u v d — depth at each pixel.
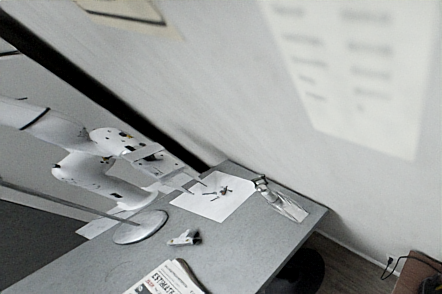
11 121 0.409
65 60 0.863
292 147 0.403
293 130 0.340
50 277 0.479
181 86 0.432
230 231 0.573
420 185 0.284
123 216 0.729
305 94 0.245
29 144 0.778
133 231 0.555
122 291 0.460
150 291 0.448
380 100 0.195
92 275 0.483
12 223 0.847
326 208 0.636
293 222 0.597
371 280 1.143
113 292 0.458
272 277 0.499
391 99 0.188
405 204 0.358
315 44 0.180
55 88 0.783
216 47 0.258
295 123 0.317
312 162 0.415
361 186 0.390
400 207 0.380
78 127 0.473
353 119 0.238
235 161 0.818
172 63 0.361
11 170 0.765
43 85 0.759
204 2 0.206
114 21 0.336
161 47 0.332
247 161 0.708
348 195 0.471
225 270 0.496
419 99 0.173
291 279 1.077
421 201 0.321
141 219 0.583
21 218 0.861
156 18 0.268
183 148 1.352
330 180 0.449
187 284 0.459
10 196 0.782
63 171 0.524
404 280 0.485
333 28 0.160
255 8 0.182
